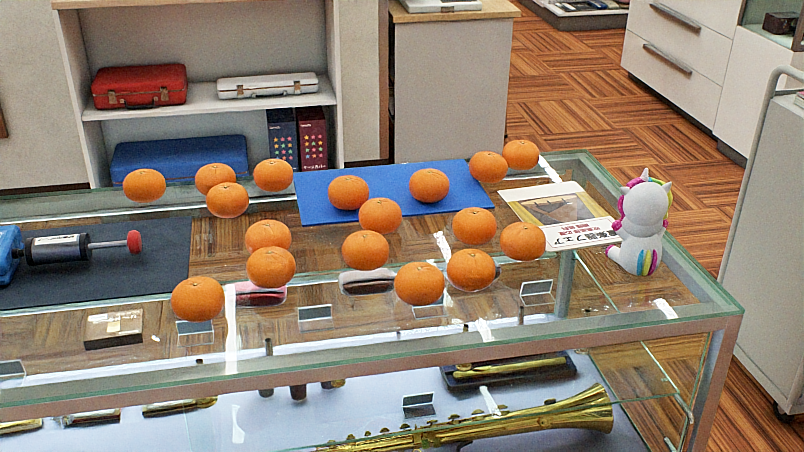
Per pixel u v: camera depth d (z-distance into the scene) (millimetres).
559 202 1319
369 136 3501
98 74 2977
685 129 4060
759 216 2123
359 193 1260
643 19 4424
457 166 1440
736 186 3483
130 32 3058
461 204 1309
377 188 1359
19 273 1119
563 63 5012
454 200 1322
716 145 3881
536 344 1013
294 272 1092
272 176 1320
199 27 3102
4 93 3086
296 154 3176
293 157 3180
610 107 4330
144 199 1291
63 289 1084
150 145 3203
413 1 3353
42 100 3129
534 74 4816
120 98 2898
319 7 3160
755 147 2106
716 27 3744
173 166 3053
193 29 3101
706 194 3413
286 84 3042
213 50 3159
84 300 1062
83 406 915
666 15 4131
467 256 1077
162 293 1080
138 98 2914
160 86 2908
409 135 3561
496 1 3502
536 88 4593
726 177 3563
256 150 3413
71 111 3174
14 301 1058
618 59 5094
